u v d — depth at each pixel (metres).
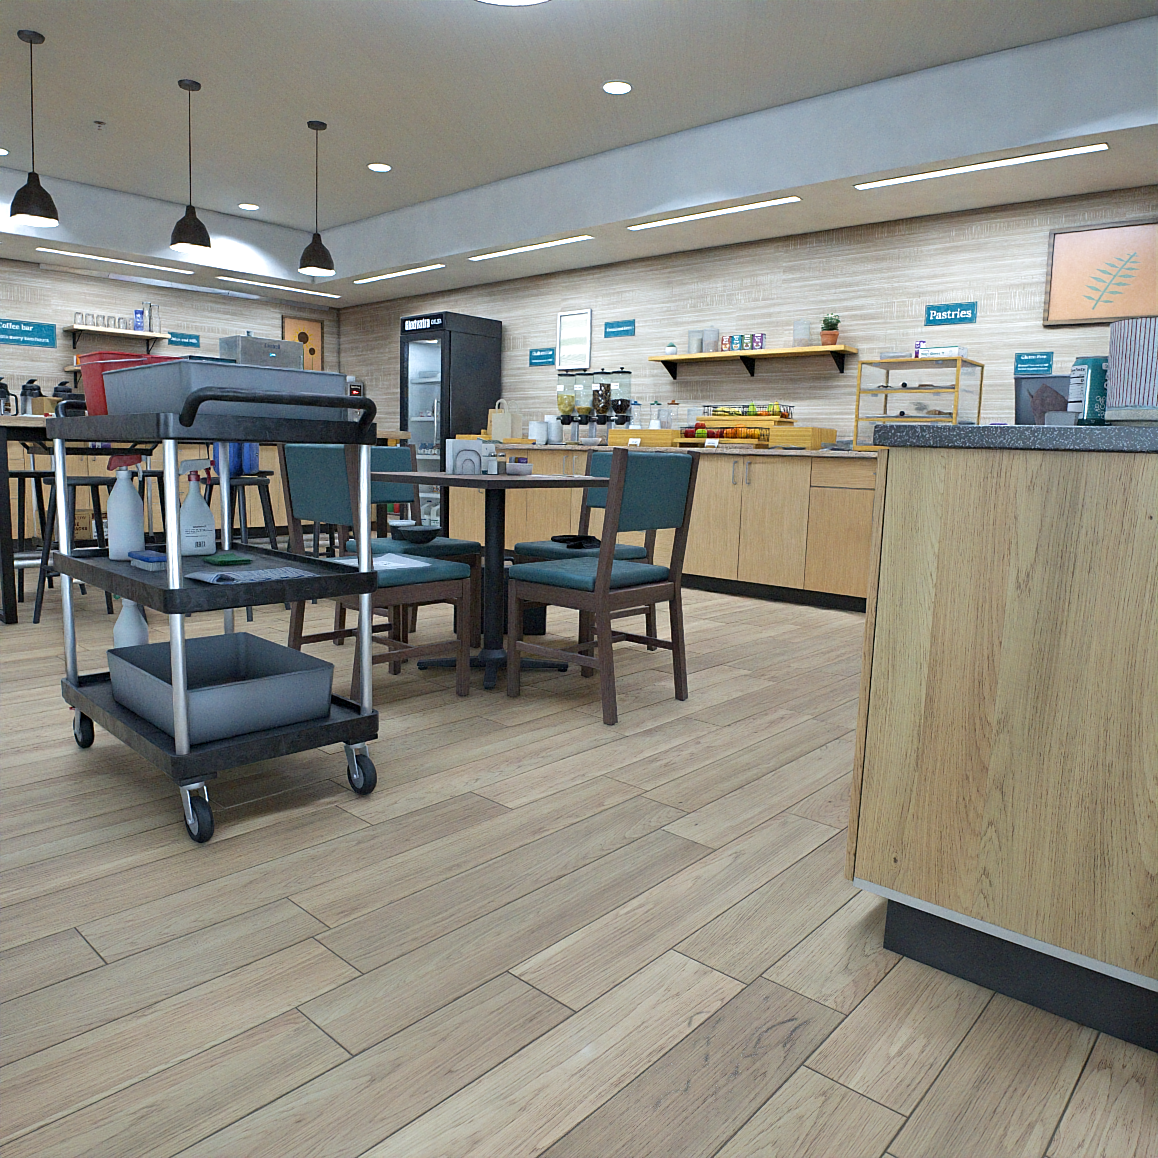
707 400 6.107
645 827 1.963
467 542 3.610
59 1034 1.187
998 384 4.812
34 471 4.605
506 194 5.988
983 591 1.314
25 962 1.352
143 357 2.125
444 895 1.630
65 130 5.112
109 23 3.773
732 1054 1.207
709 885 1.700
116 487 2.233
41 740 2.384
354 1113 1.073
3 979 1.304
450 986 1.348
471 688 3.081
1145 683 1.177
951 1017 1.296
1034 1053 1.212
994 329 4.797
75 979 1.317
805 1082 1.153
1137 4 3.344
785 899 1.650
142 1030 1.208
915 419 4.557
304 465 2.713
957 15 3.536
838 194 4.659
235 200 6.625
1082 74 3.616
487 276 7.189
